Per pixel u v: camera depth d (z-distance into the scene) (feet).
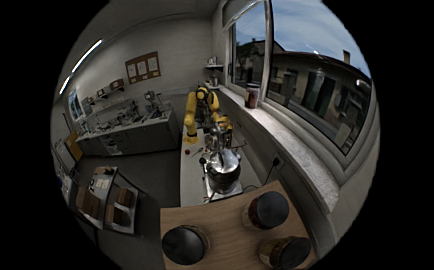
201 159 1.630
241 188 2.110
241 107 2.467
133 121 5.751
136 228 2.422
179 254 0.275
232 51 3.314
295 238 0.281
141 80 5.593
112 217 1.647
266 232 0.680
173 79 6.362
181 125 8.826
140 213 3.243
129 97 5.951
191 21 4.074
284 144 1.260
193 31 4.605
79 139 3.715
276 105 1.952
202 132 4.553
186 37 4.777
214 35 4.517
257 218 0.517
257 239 0.630
